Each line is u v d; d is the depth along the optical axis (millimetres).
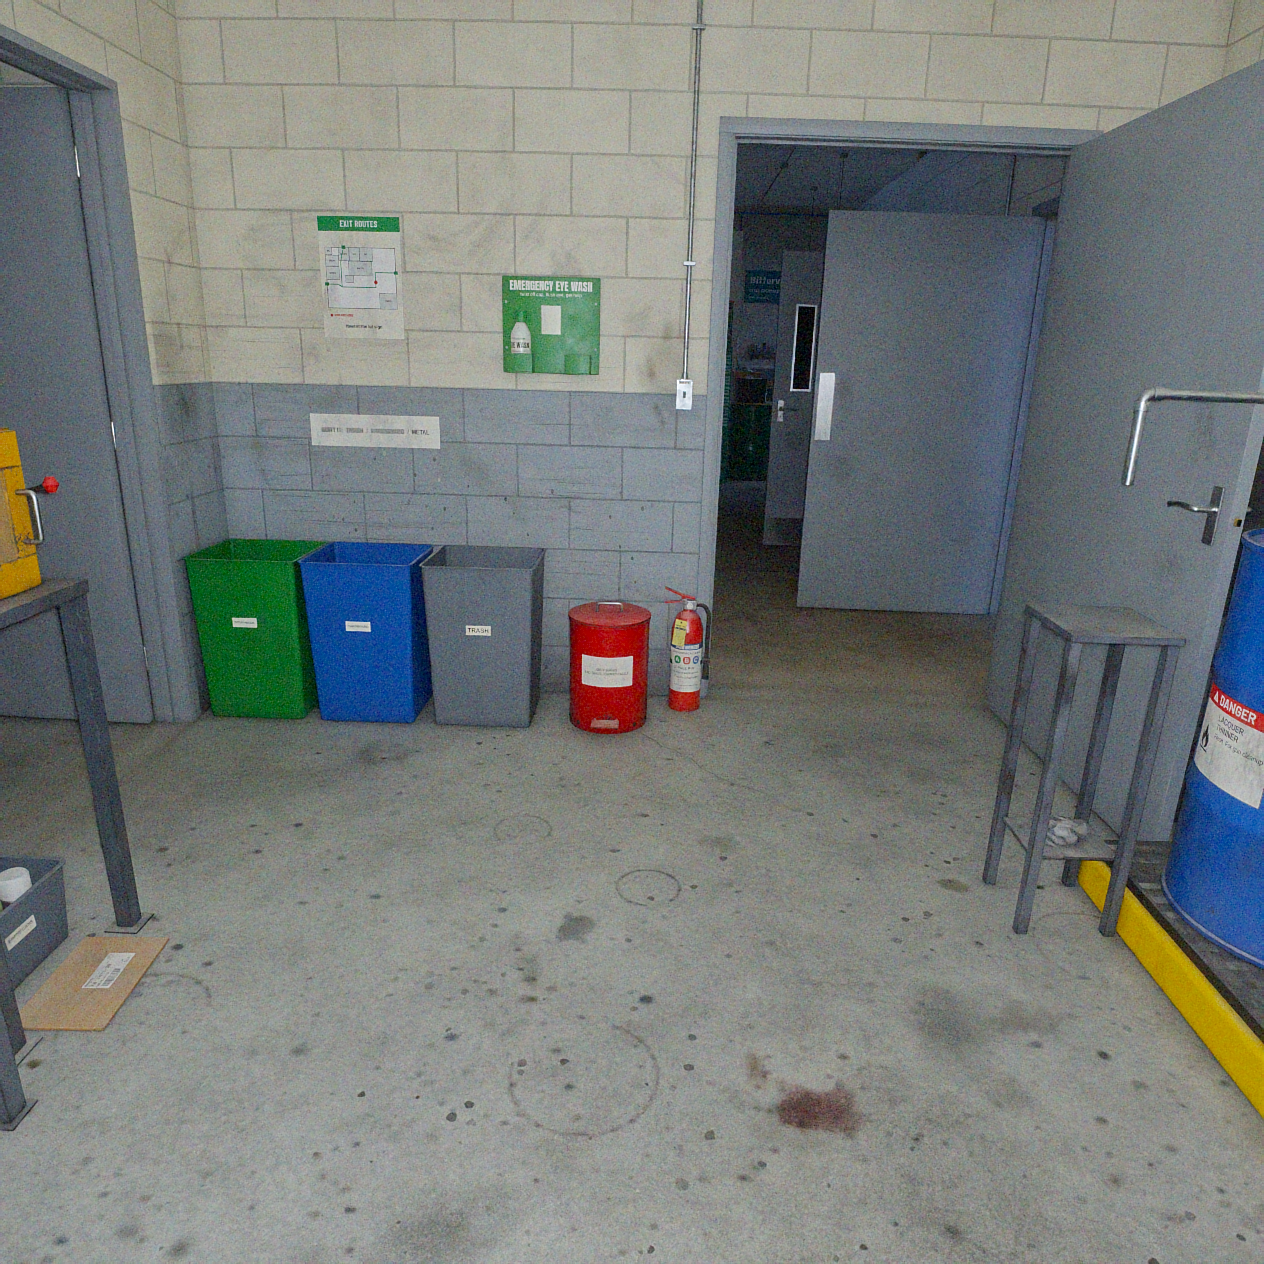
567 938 2112
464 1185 1467
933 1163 1532
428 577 3111
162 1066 1688
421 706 3410
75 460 2928
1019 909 2157
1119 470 2676
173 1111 1588
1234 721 1845
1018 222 4360
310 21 2940
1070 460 2978
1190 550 2327
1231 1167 1530
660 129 3018
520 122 3021
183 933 2079
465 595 3130
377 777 2881
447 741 3165
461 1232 1386
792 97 2979
